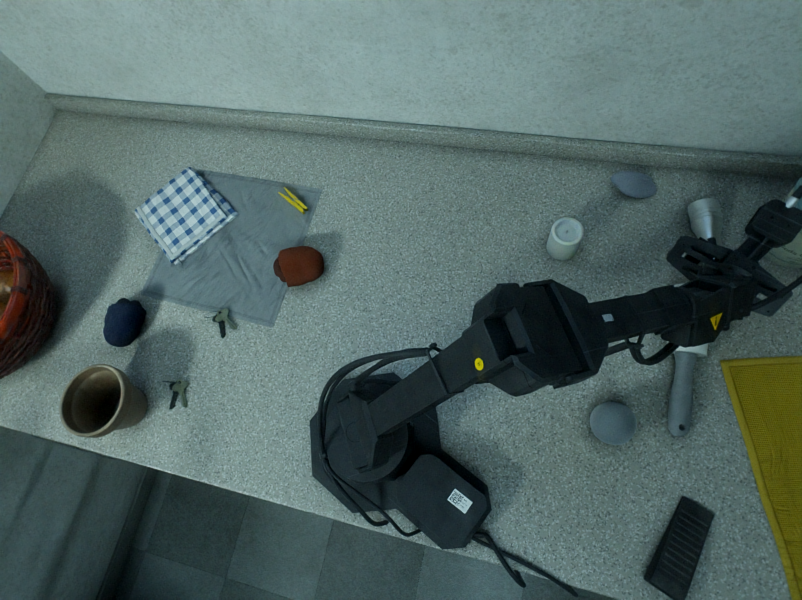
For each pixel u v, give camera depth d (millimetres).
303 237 945
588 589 679
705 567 666
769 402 721
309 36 807
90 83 1074
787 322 755
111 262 999
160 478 1748
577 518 710
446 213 914
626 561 682
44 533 1345
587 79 758
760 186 836
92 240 1026
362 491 761
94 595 1571
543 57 739
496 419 775
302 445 810
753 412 719
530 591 1452
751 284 582
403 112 929
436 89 853
